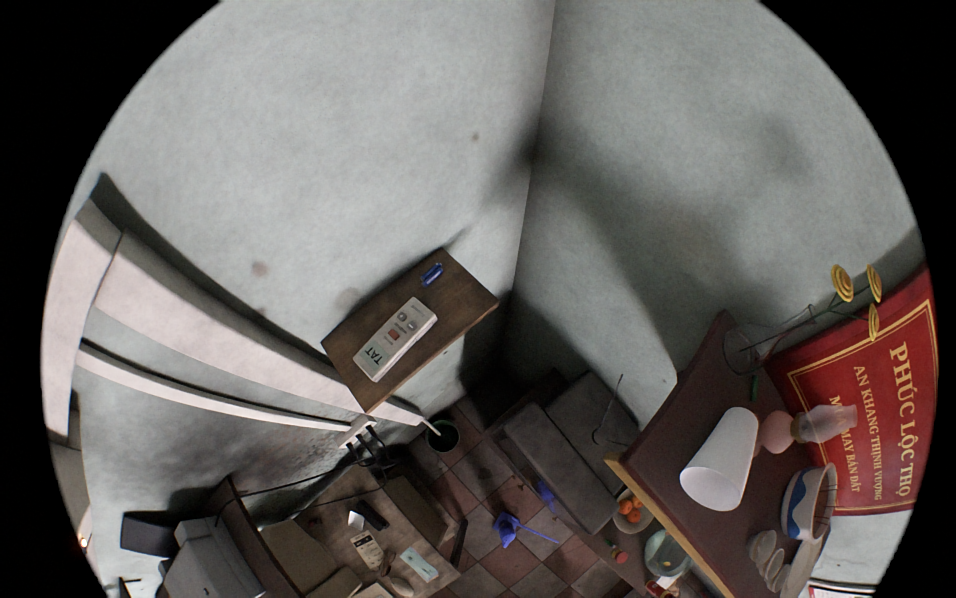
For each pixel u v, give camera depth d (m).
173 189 0.085
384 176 0.272
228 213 0.156
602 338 0.676
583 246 0.505
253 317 0.270
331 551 0.820
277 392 0.408
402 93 0.187
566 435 0.683
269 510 0.730
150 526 0.166
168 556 0.212
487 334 1.106
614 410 0.769
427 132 0.255
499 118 0.297
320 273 0.317
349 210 0.276
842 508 0.140
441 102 0.226
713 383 0.279
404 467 1.541
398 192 0.308
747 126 0.120
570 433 0.687
